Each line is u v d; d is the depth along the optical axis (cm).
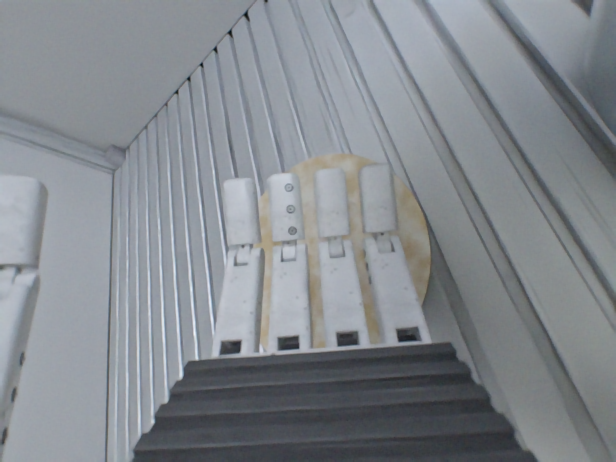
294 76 31.1
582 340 14.5
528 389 15.4
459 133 19.9
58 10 34.5
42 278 42.6
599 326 14.3
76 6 34.6
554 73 17.6
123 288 46.6
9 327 6.9
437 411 5.4
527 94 17.9
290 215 11.3
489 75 19.4
